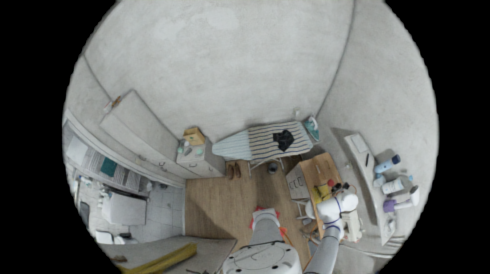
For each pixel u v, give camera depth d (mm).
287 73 719
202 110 902
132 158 715
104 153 388
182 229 1127
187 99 772
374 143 456
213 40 463
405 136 199
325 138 1093
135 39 256
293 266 59
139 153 764
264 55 592
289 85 815
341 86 697
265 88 820
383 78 285
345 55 522
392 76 213
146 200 1364
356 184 618
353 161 679
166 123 929
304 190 938
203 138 1149
